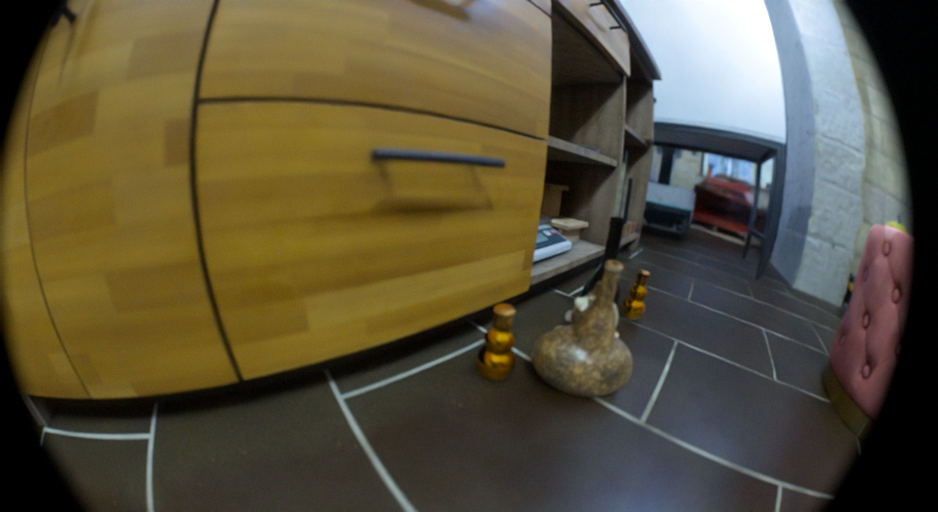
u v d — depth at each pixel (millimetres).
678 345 441
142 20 69
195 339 181
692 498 132
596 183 827
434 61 274
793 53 445
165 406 193
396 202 296
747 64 610
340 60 213
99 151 84
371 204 278
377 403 324
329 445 244
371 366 397
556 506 181
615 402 323
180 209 157
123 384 114
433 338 489
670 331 497
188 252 169
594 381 316
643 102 986
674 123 1057
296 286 246
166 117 127
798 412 138
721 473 142
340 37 204
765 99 595
